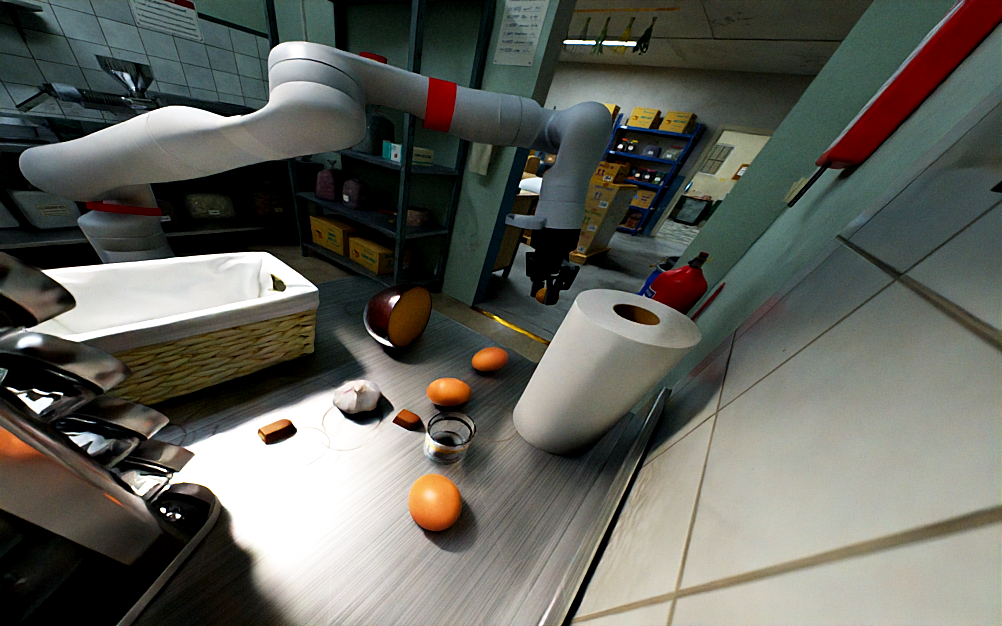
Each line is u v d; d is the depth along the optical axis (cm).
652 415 36.2
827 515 9.8
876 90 88.4
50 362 15.1
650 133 498.5
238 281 43.6
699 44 357.9
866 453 10.1
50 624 18.9
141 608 20.8
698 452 21.6
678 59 416.9
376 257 200.4
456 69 153.9
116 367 17.2
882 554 7.7
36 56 163.2
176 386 34.2
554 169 45.4
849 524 9.0
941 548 6.8
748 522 12.5
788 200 91.5
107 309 35.2
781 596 9.2
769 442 15.2
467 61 149.2
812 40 299.4
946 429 8.5
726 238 122.1
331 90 32.3
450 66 154.9
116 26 174.7
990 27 37.3
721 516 14.3
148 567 21.8
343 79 33.4
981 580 6.0
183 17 188.6
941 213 16.7
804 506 10.7
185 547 23.1
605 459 38.0
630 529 22.2
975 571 6.1
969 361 9.4
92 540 17.4
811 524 10.0
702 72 437.3
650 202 510.6
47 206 169.1
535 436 37.0
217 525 25.9
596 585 20.5
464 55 148.8
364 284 67.1
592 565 23.5
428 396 39.4
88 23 168.1
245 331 35.5
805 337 20.1
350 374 43.4
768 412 17.4
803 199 79.9
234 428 33.6
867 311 16.1
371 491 30.3
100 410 18.7
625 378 27.6
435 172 161.5
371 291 64.9
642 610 14.4
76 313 33.4
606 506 25.8
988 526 6.4
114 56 179.9
